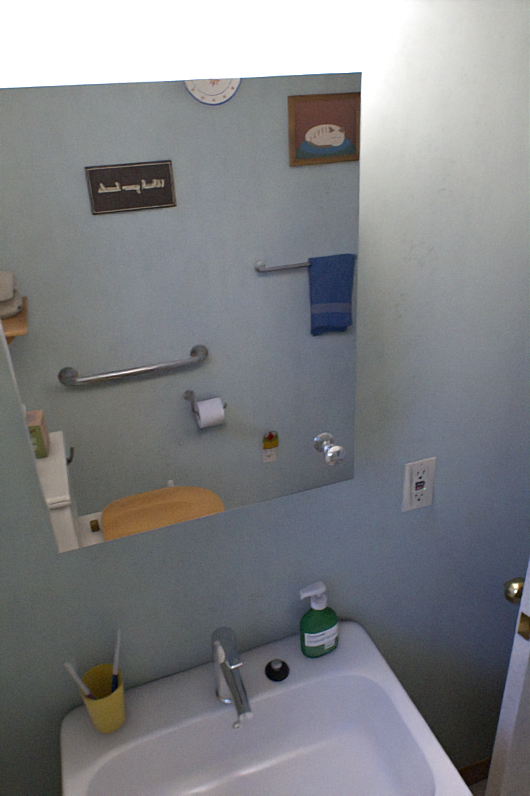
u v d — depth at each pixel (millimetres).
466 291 1047
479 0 851
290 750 1162
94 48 720
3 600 985
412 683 1465
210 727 1104
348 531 1185
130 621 1092
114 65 734
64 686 1102
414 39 843
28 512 937
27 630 1025
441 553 1306
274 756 1153
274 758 1151
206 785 1112
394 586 1298
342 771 1125
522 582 1167
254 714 1130
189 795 1098
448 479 1220
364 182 903
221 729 1114
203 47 759
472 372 1127
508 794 1329
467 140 932
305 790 1101
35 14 688
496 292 1070
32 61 705
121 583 1051
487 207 993
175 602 1110
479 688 1575
